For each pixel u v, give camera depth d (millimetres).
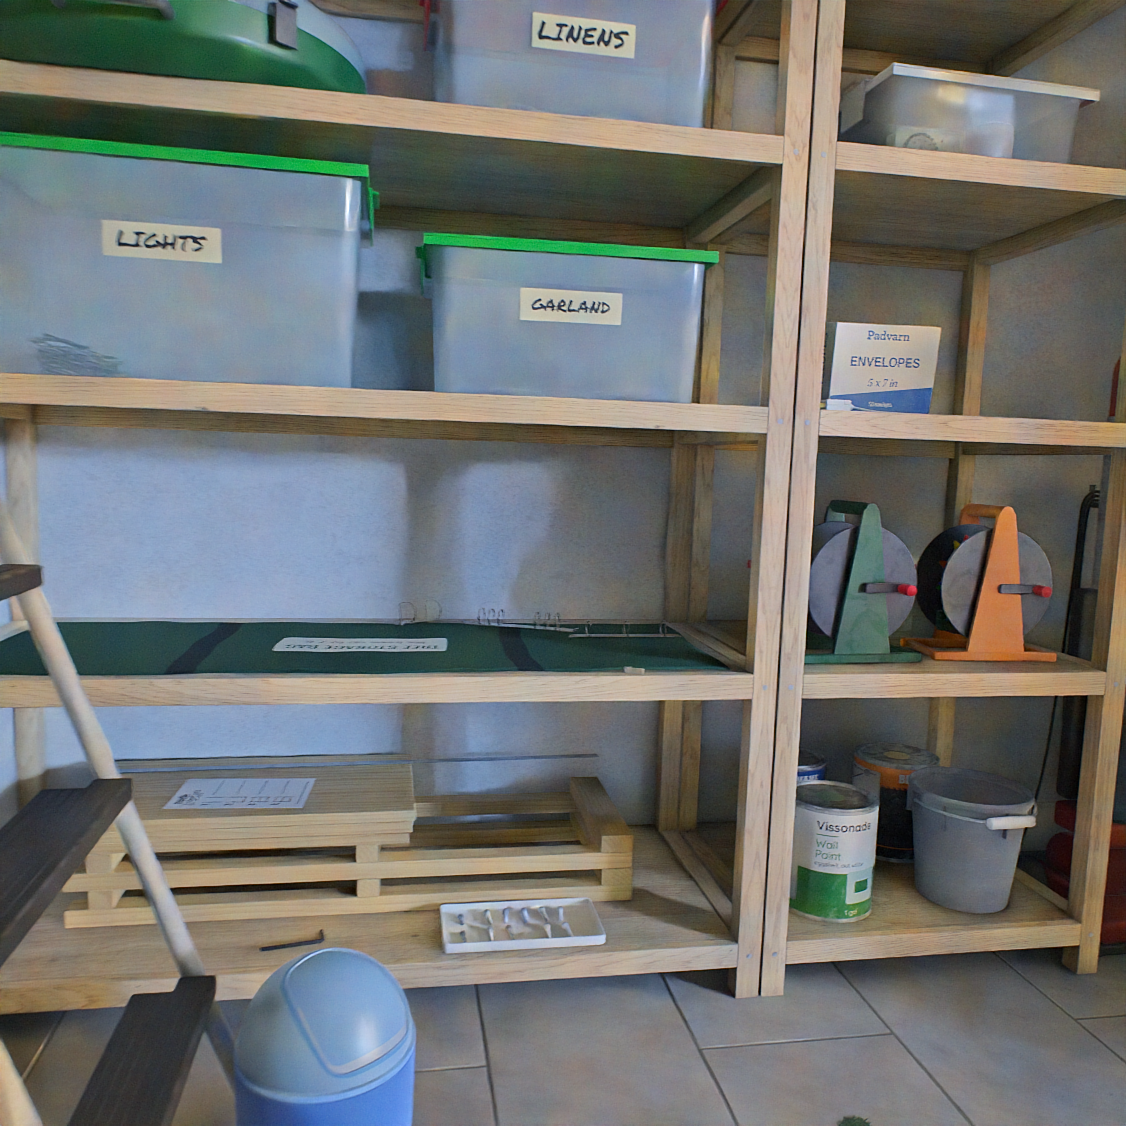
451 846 1815
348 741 1837
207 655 1429
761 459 1410
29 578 962
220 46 1159
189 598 1755
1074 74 1935
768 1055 1348
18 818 913
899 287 1924
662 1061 1326
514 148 1380
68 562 1712
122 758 1768
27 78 1171
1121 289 2010
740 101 1824
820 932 1526
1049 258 1973
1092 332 2010
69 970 1343
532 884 1601
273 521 1765
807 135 1348
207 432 1727
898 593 1557
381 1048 974
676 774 1920
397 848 1797
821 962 1607
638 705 1931
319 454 1765
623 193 1592
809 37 1332
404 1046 1003
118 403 1232
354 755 1806
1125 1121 1234
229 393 1254
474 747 1882
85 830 893
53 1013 1391
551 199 1643
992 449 1845
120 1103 864
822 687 1452
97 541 1716
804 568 1424
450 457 1808
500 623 1757
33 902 756
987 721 2075
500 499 1834
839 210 1652
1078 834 1594
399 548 1811
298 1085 935
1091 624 1820
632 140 1306
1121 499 1509
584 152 1387
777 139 1341
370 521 1796
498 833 1833
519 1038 1368
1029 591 1575
